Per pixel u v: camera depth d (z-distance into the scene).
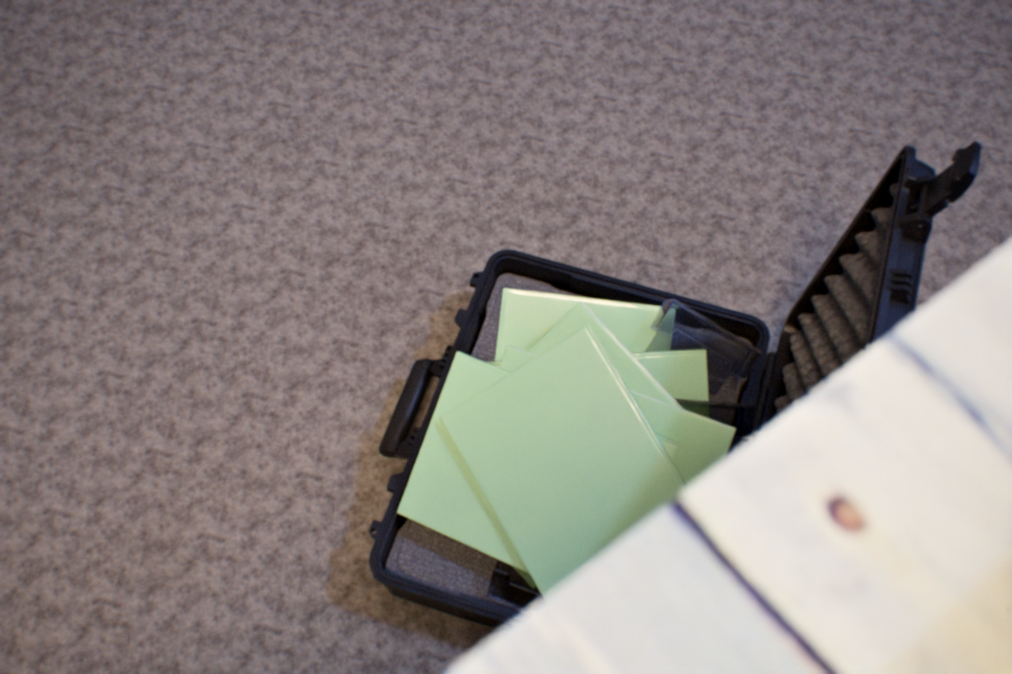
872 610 0.246
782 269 1.343
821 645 0.242
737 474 0.261
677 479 0.997
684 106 1.468
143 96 1.461
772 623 0.244
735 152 1.431
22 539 1.161
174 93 1.465
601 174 1.410
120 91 1.465
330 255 1.343
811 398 0.272
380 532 1.077
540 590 1.031
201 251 1.342
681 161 1.422
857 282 0.941
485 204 1.384
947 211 1.390
